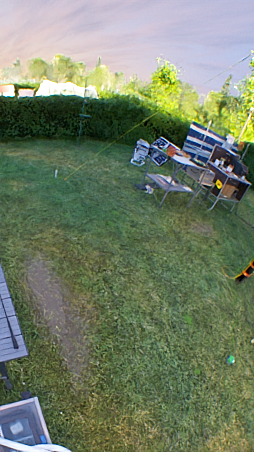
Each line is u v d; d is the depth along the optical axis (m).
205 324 1.381
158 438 0.965
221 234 2.137
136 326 1.392
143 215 2.177
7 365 1.251
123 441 0.985
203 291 1.569
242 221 2.504
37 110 2.993
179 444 0.925
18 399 1.140
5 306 0.642
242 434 0.852
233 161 1.995
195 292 1.561
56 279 1.618
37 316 1.444
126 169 2.932
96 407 1.108
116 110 3.122
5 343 0.577
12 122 3.188
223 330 1.340
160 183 2.150
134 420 1.048
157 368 1.216
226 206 2.743
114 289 1.544
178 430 0.976
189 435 0.940
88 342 1.326
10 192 2.355
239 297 1.529
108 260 1.733
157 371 1.205
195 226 2.159
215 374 1.147
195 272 1.686
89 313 1.452
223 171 1.911
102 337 1.353
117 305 1.485
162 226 2.059
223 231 2.191
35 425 0.560
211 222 2.283
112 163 3.119
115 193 2.418
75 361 1.267
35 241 1.859
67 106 2.989
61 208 2.144
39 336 1.355
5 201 2.223
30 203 2.191
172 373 1.186
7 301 0.651
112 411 1.089
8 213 2.105
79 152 3.350
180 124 3.349
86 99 2.931
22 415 0.536
